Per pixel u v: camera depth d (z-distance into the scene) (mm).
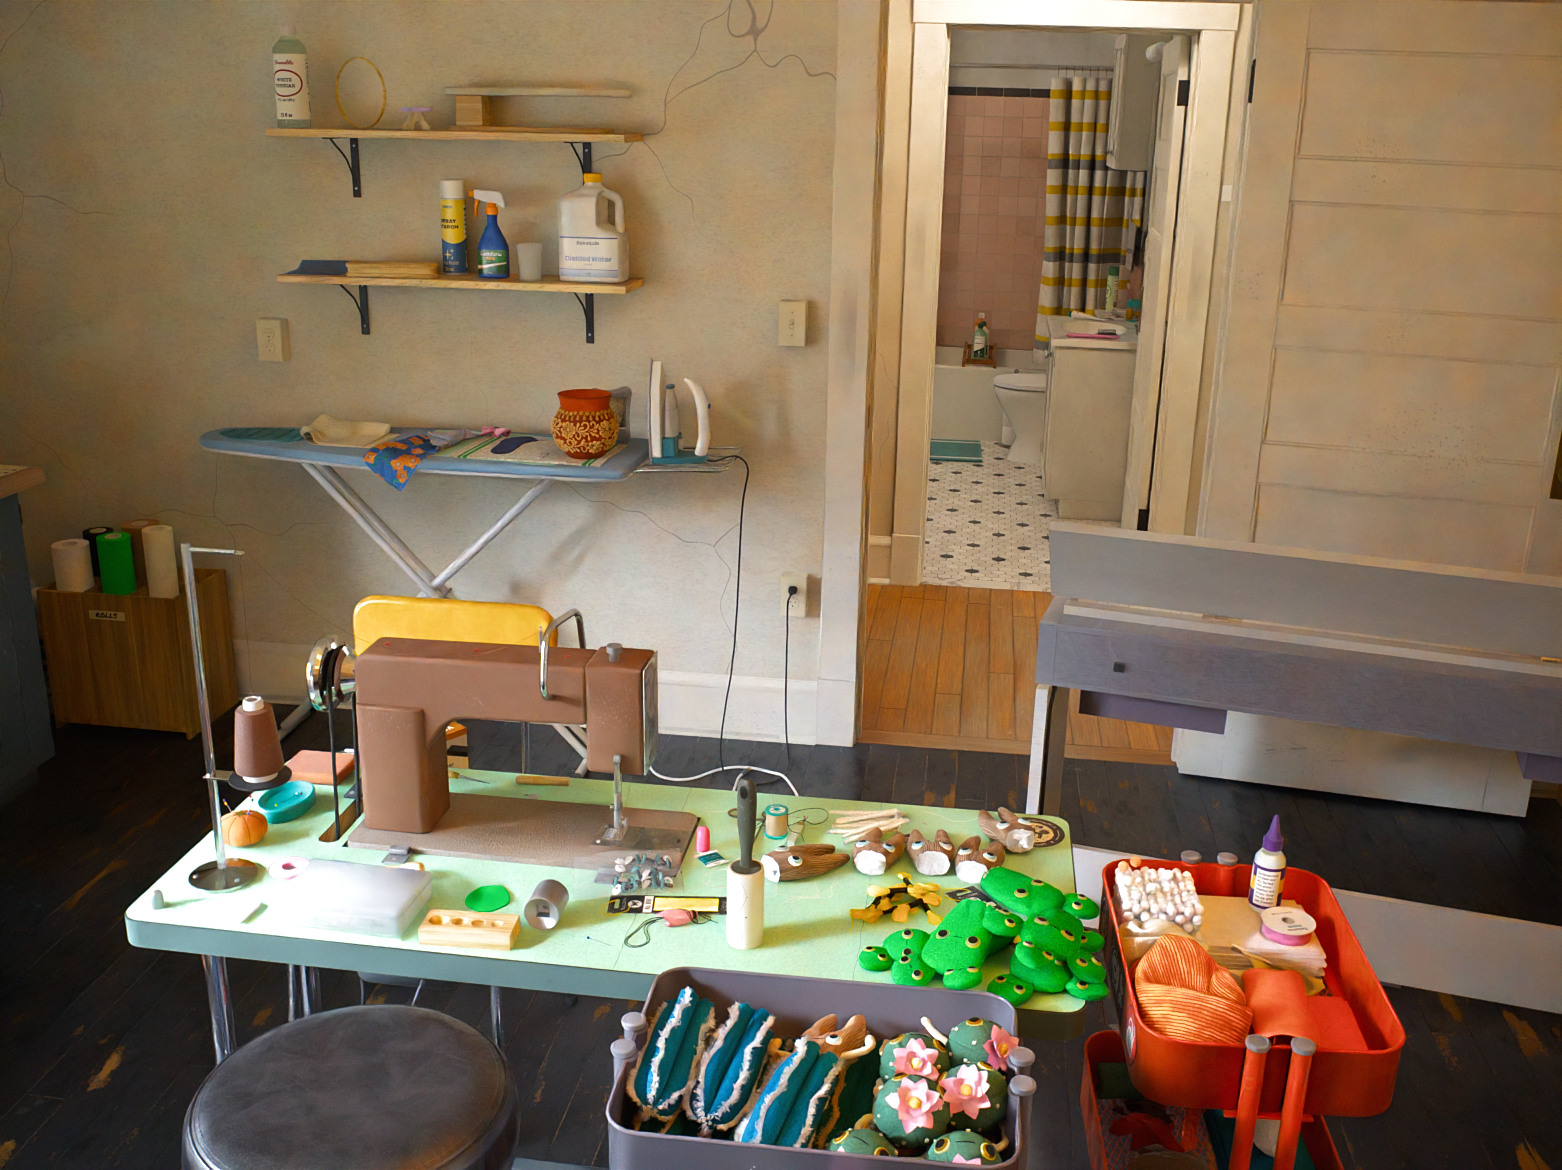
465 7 3723
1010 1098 1525
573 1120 2614
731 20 3648
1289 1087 1611
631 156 3784
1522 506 3591
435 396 4055
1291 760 3939
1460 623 2851
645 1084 1543
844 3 3584
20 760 3663
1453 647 3078
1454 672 2829
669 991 1737
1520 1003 2966
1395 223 3490
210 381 4130
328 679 2020
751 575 4092
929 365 5366
